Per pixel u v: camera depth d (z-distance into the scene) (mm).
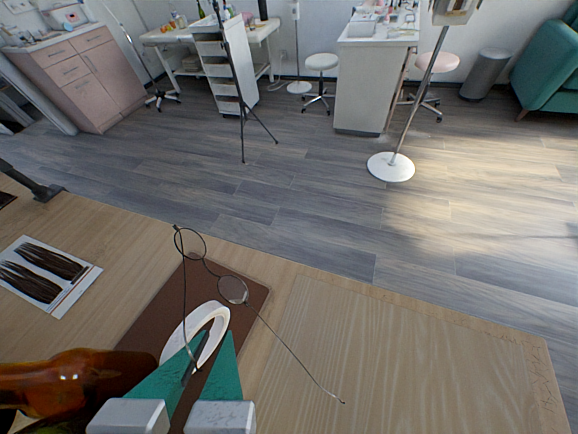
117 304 381
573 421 834
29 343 355
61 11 2131
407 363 289
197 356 118
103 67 2429
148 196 1851
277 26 2453
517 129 1896
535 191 1487
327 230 1466
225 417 83
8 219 543
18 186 623
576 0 1683
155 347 330
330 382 286
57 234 495
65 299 395
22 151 2543
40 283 418
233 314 347
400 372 285
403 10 1830
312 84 2846
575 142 1730
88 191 1973
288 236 1468
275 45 2723
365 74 1635
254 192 1753
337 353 304
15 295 412
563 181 1514
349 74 1673
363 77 1656
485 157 1730
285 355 309
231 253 420
